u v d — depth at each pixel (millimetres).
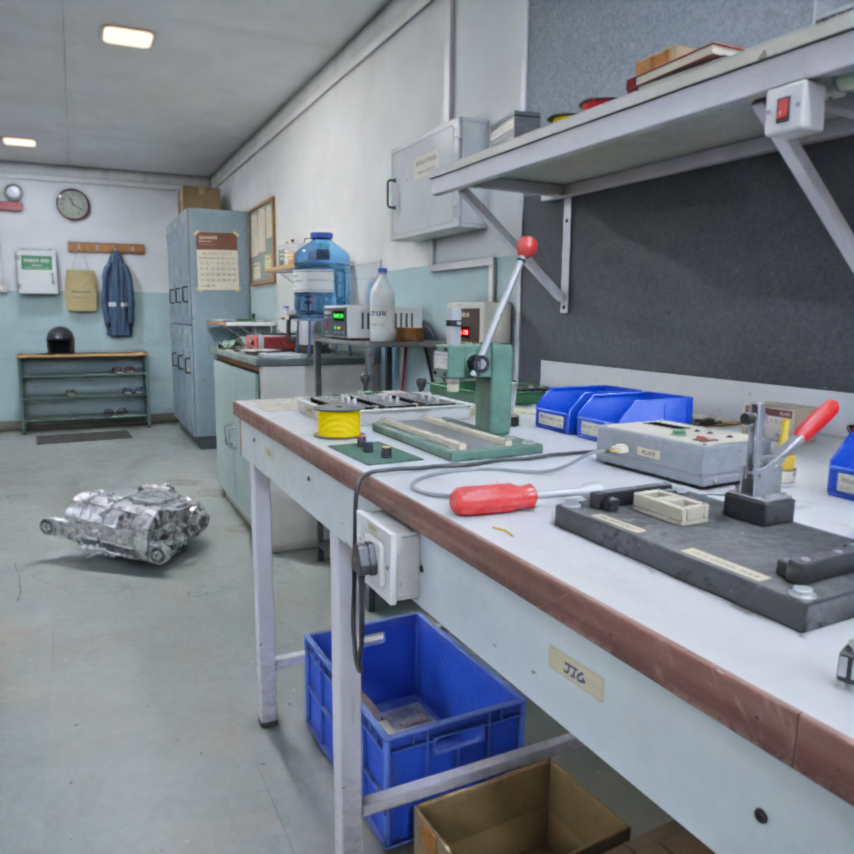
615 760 530
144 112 4480
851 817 361
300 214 4149
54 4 2875
